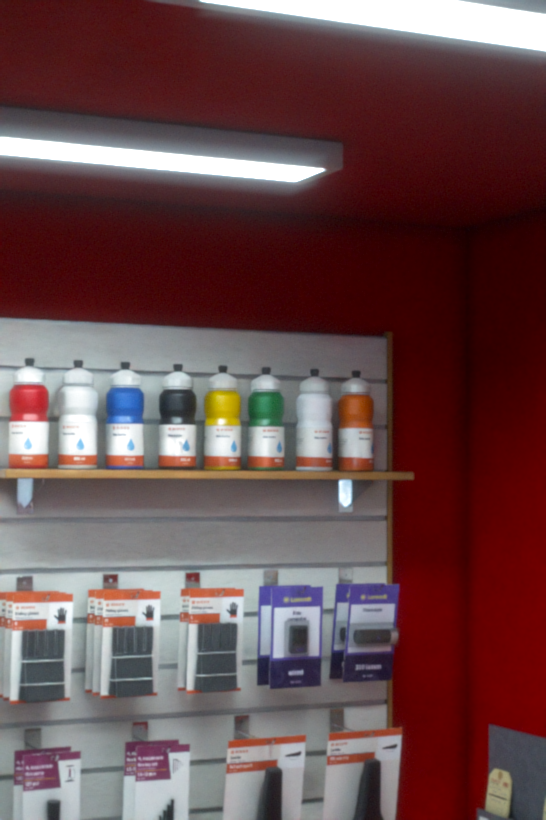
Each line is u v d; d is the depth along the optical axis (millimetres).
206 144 2479
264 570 3218
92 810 3043
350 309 3347
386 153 2671
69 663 2910
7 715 2980
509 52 2041
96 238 3111
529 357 3241
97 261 3110
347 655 3167
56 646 2891
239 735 3178
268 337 3243
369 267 3370
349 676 3174
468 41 1832
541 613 3181
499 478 3333
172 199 3115
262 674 3141
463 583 3439
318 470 3157
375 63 2097
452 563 3429
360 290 3359
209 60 2085
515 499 3276
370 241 3374
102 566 3071
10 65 2114
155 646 2982
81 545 3055
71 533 3047
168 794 2975
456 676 3422
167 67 2121
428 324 3427
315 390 3169
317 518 3285
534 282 3230
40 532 3021
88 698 3049
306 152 2554
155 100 2306
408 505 3388
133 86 2224
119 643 2932
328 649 3273
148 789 2958
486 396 3386
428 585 3401
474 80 2184
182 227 3190
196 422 3178
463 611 3436
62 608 2903
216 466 3071
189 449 3040
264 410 3114
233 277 3234
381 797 3192
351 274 3351
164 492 3132
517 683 3254
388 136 2540
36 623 2881
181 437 3032
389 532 3342
